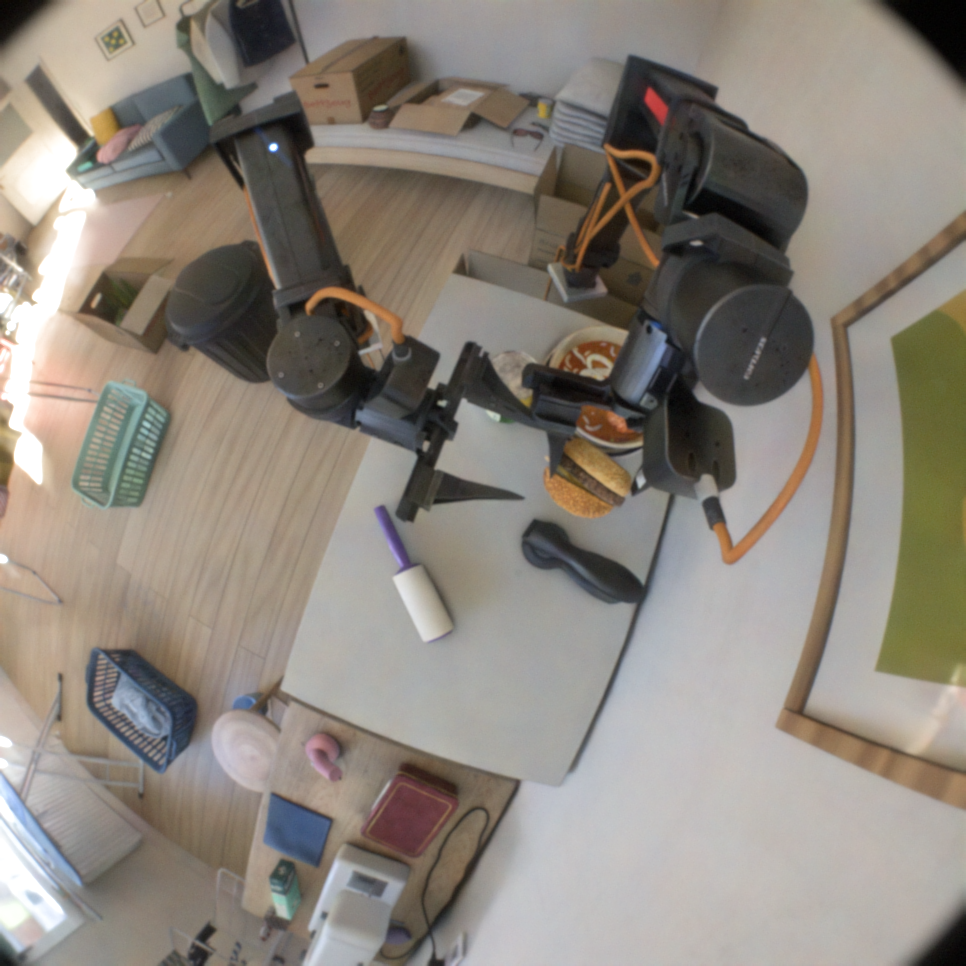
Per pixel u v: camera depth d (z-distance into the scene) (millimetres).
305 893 645
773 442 374
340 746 724
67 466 1585
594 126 1154
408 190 1819
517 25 1056
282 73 1517
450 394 343
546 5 872
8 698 1212
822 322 301
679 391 206
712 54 682
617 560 582
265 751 975
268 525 1540
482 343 635
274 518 1544
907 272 150
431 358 245
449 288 653
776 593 300
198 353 1668
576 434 569
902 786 84
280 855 667
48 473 1580
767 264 129
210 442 1595
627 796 375
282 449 1588
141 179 1997
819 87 191
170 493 1560
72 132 2428
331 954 381
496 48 1252
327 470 1574
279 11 865
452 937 527
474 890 605
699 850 219
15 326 1800
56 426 1626
